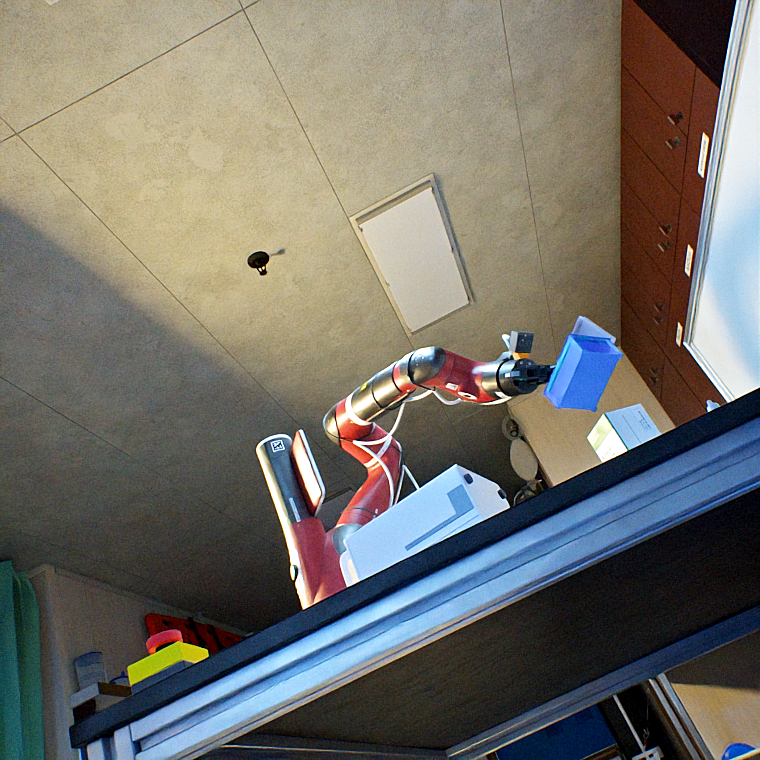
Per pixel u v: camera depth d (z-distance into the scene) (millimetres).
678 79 1985
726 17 1909
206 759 886
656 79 2097
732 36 1449
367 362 3066
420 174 2336
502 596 728
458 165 2366
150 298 2335
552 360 3653
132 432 2860
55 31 1623
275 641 758
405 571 751
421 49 1983
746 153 1623
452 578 745
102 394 2618
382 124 2128
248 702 750
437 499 957
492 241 2735
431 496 963
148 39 1703
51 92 1720
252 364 2792
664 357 3196
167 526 3561
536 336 3408
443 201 2470
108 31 1660
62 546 3350
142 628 3932
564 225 2819
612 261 3140
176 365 2637
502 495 1043
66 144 1831
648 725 4014
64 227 2016
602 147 2551
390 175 2292
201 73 1811
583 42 2166
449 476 957
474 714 1744
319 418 3282
